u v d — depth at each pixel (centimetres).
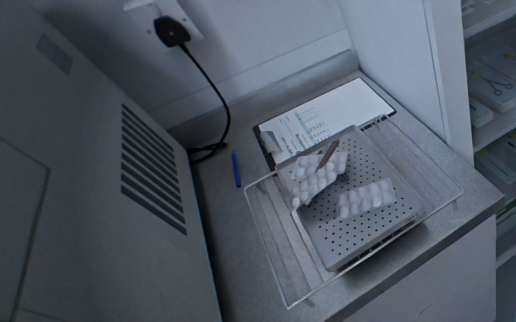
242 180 70.4
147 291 37.3
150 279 39.0
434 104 65.6
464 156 75.3
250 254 57.4
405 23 57.2
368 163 62.7
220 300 52.4
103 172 43.0
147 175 52.7
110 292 32.6
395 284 59.2
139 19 61.3
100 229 36.4
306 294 47.0
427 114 71.7
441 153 67.0
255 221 57.4
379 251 54.2
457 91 61.7
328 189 59.7
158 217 48.6
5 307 23.5
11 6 46.3
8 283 24.6
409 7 53.0
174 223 51.5
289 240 53.8
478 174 62.0
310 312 49.0
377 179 59.6
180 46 65.7
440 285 71.4
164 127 76.3
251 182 69.5
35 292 26.1
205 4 67.7
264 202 65.2
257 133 80.3
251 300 51.6
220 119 80.6
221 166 74.5
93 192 39.2
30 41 45.8
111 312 31.3
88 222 35.5
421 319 76.9
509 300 134.3
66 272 29.6
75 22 59.2
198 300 45.4
